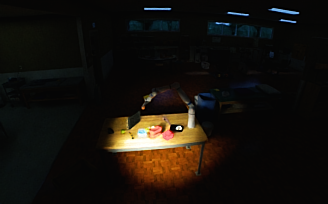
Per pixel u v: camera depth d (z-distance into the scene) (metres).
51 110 4.349
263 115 3.783
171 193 2.208
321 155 2.727
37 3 2.171
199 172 2.512
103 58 6.613
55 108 4.467
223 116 4.206
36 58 4.488
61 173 2.227
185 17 9.025
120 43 9.098
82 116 4.110
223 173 2.525
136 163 2.737
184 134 2.296
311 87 3.745
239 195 2.128
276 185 2.222
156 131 2.197
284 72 8.744
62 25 4.255
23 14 3.560
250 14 7.533
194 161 2.795
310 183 2.194
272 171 2.482
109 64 7.812
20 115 4.025
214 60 9.843
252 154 2.895
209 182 2.374
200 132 2.338
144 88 5.972
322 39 3.438
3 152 2.721
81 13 4.045
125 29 8.820
